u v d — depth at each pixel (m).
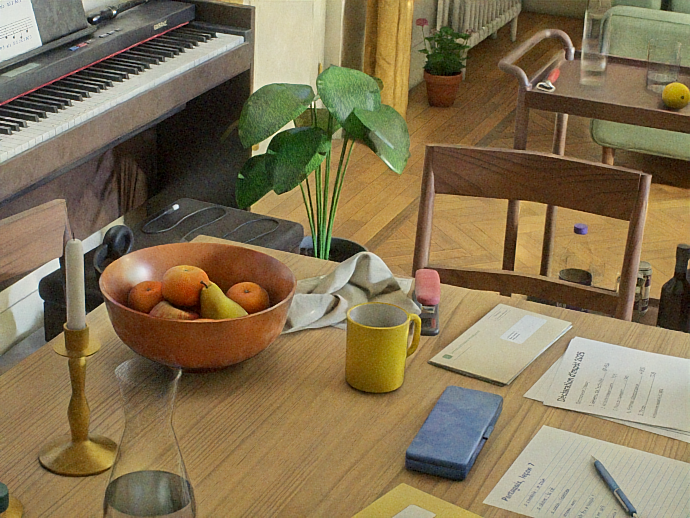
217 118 3.801
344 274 2.164
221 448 1.775
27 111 2.984
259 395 1.903
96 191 3.646
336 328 2.098
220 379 1.939
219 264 2.077
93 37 3.362
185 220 3.120
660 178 5.061
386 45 5.084
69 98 3.100
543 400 1.923
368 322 1.961
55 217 2.181
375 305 1.954
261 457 1.760
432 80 5.653
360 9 5.283
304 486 1.704
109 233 2.869
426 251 2.558
